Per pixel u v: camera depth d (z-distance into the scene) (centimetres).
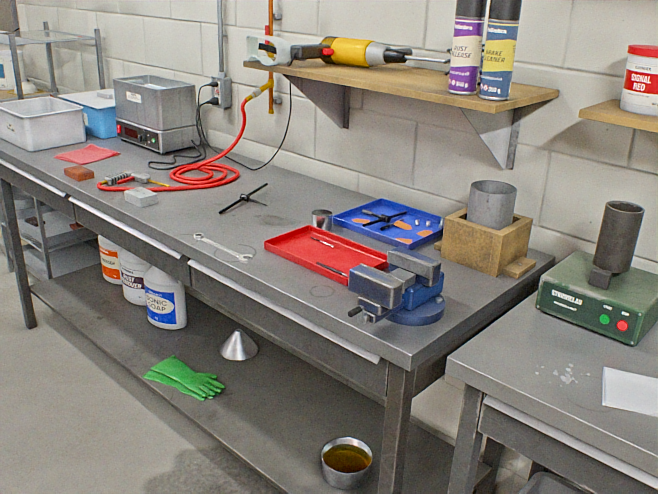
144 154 235.2
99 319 258.3
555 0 142.9
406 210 186.1
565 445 108.2
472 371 114.2
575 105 146.8
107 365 262.5
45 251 291.7
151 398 243.6
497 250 146.1
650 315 121.5
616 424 100.4
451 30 163.6
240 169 221.1
